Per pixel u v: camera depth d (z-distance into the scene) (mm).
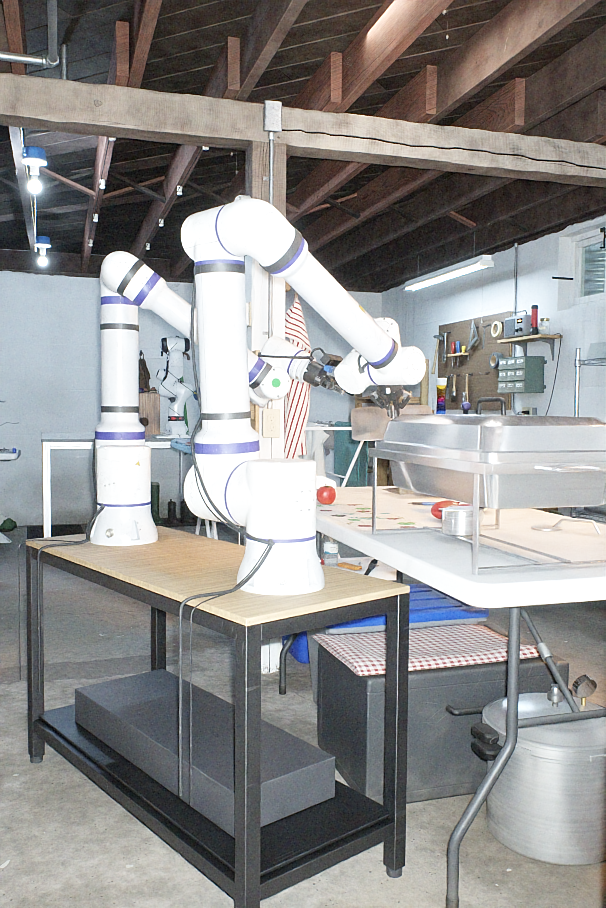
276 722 2748
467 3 2716
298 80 3368
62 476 7230
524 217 5435
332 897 1771
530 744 1895
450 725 2208
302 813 1842
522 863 1909
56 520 7237
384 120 3261
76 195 5263
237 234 1756
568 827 1888
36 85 2873
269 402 3153
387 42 2682
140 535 2328
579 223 4994
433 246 5879
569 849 1891
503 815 1977
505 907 1741
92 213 4944
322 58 3154
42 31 2945
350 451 4097
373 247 5932
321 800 1891
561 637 3794
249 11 2784
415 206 5200
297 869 1647
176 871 1865
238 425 1882
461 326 6390
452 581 1558
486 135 3398
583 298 5095
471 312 6286
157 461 7469
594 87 2943
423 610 2705
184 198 4772
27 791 2245
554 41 2991
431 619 2688
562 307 5216
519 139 3445
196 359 7520
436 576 1624
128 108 2969
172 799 1903
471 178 4495
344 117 3211
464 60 3004
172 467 7513
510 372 5466
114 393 2504
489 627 2664
